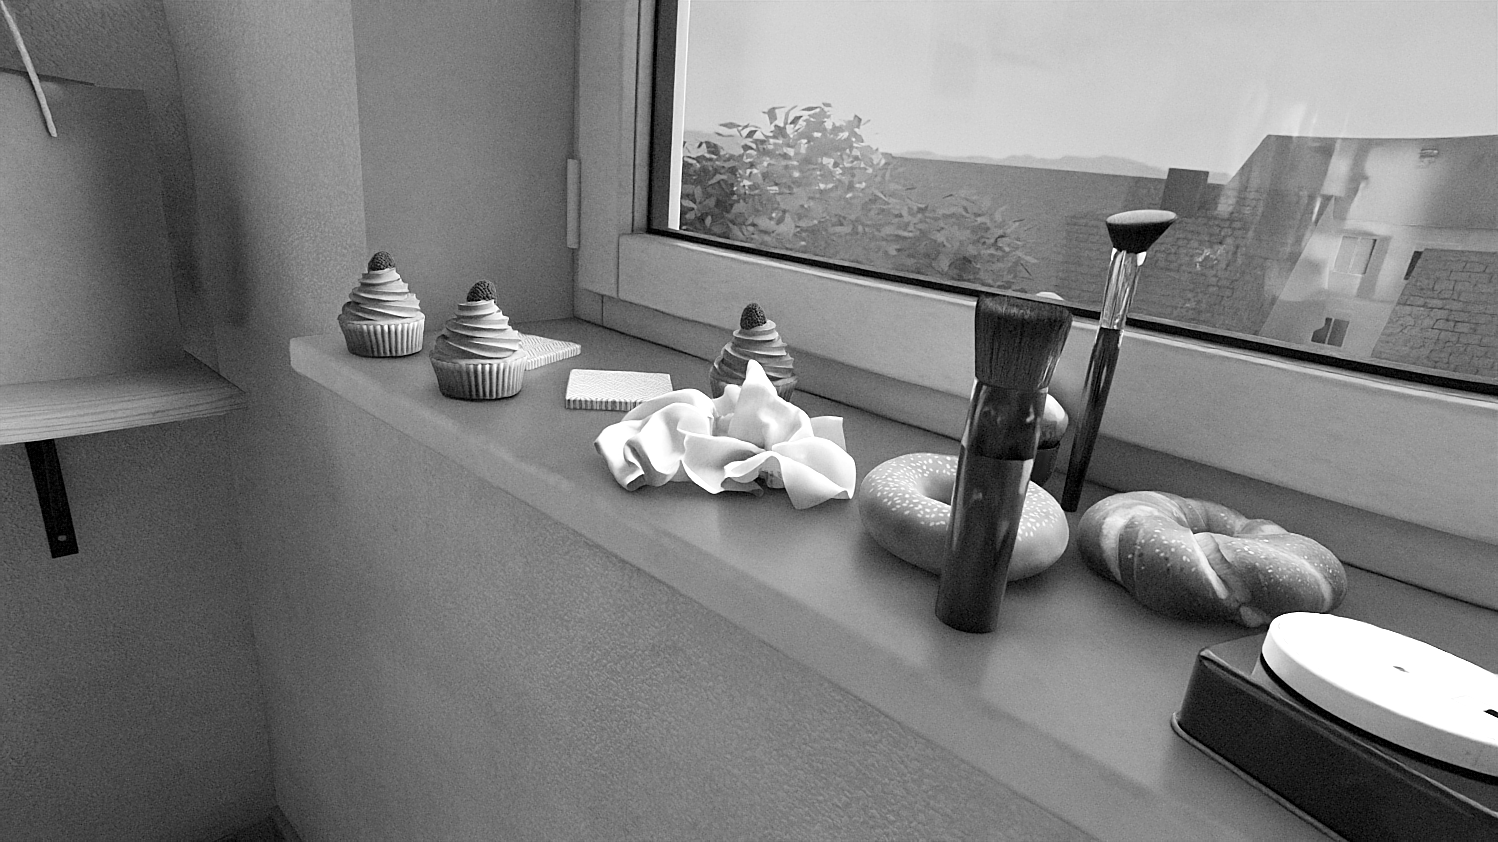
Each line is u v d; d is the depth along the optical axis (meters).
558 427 0.554
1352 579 0.437
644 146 0.765
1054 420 0.482
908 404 0.617
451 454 0.551
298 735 1.135
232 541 1.130
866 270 0.636
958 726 0.316
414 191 0.726
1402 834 0.246
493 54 0.742
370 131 0.685
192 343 1.029
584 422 0.568
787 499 0.471
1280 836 0.259
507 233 0.801
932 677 0.324
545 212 0.825
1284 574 0.366
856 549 0.419
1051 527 0.395
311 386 0.856
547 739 0.662
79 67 0.893
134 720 1.105
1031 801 0.302
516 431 0.540
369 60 0.669
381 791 0.950
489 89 0.749
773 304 0.658
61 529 0.984
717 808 0.529
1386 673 0.275
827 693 0.444
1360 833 0.255
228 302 0.984
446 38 0.708
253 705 1.216
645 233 0.786
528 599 0.641
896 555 0.404
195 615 1.122
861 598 0.373
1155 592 0.376
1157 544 0.381
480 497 0.662
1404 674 0.276
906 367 0.586
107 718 1.083
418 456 0.721
